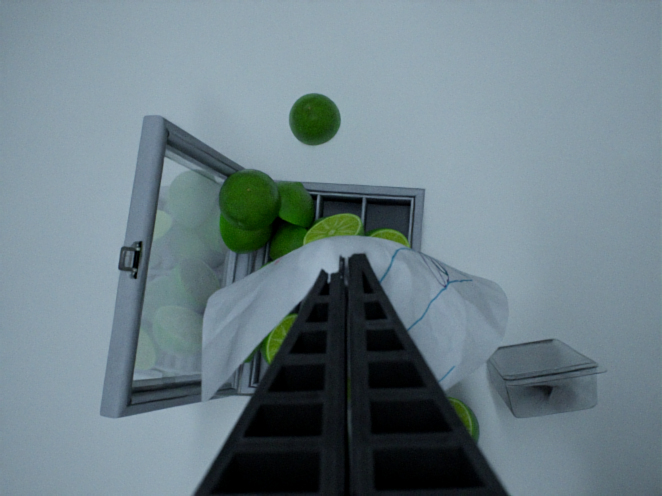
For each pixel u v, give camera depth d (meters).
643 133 0.472
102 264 0.528
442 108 0.502
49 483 0.503
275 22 0.539
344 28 0.528
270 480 0.093
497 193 0.483
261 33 0.540
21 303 0.534
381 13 0.524
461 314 0.198
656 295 0.451
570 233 0.469
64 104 0.561
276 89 0.528
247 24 0.544
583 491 0.437
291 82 0.527
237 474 0.091
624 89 0.480
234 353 0.154
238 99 0.533
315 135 0.499
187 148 0.377
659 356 0.444
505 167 0.485
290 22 0.537
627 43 0.486
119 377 0.324
